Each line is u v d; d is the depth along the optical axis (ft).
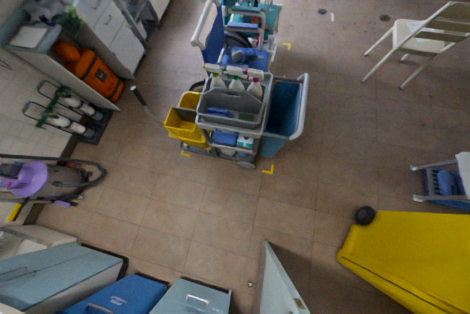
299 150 5.858
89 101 6.785
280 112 4.466
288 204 5.346
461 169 3.887
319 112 6.240
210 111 3.189
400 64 6.584
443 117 5.795
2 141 4.714
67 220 5.777
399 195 5.162
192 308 3.592
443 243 2.788
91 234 5.566
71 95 5.947
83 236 5.572
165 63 7.618
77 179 5.676
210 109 3.069
